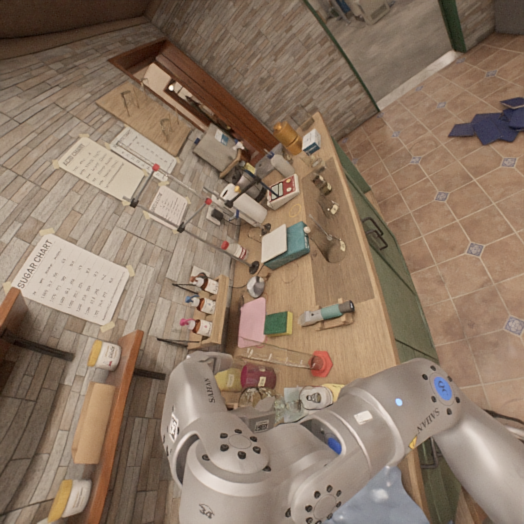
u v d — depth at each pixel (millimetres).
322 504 95
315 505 94
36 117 667
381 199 1708
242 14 1564
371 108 2169
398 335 556
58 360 494
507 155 1097
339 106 2183
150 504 471
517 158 1048
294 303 724
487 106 1295
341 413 142
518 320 807
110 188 807
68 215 662
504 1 1253
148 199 928
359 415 138
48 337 500
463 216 1191
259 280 857
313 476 103
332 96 2108
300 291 729
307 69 1916
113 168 848
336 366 526
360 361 489
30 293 500
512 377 738
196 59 1858
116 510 418
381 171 1828
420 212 1417
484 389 794
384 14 3159
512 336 800
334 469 107
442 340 1021
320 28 1633
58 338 517
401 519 283
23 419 384
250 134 2374
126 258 760
